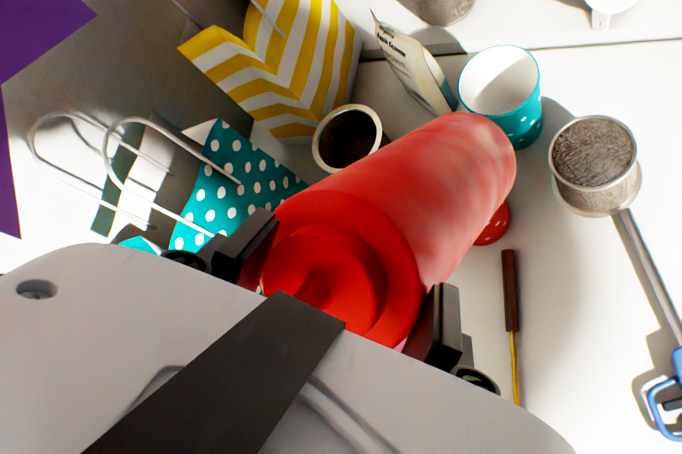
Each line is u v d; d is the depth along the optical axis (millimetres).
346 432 82
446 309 159
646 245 520
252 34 550
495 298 573
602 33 614
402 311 177
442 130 262
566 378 526
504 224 568
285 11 589
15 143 513
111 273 97
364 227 173
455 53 686
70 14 260
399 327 179
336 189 176
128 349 82
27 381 71
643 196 546
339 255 167
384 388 94
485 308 574
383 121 687
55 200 550
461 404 98
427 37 698
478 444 91
